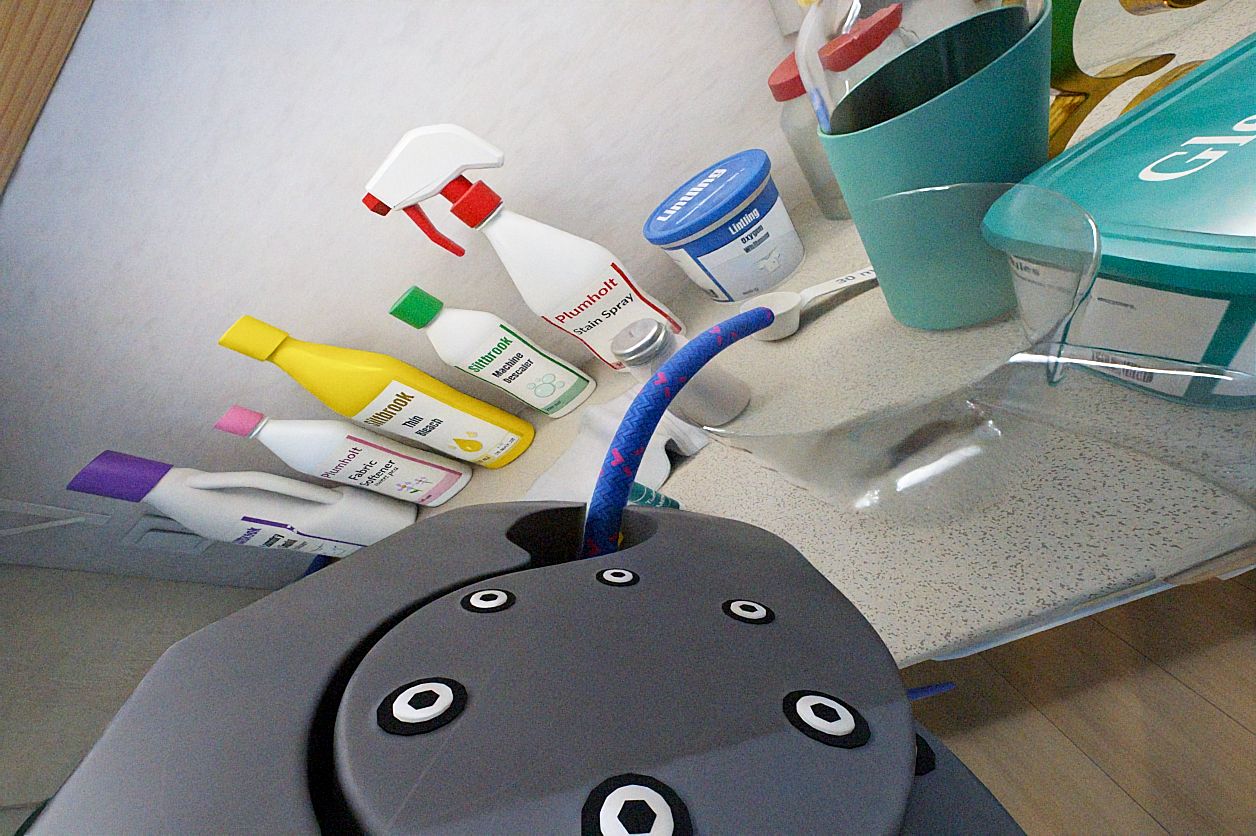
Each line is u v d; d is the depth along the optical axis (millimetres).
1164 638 648
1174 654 635
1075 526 165
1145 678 638
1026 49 130
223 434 466
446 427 412
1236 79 131
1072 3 145
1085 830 596
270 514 458
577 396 443
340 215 339
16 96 240
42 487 463
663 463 311
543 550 96
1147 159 133
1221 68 136
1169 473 157
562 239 313
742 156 319
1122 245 122
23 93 242
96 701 497
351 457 428
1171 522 150
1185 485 153
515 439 452
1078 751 637
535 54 294
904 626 179
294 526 470
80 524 515
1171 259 113
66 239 310
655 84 323
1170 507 152
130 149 283
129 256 327
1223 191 115
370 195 280
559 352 489
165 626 590
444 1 266
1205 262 108
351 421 494
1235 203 112
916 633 176
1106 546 157
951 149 151
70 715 476
